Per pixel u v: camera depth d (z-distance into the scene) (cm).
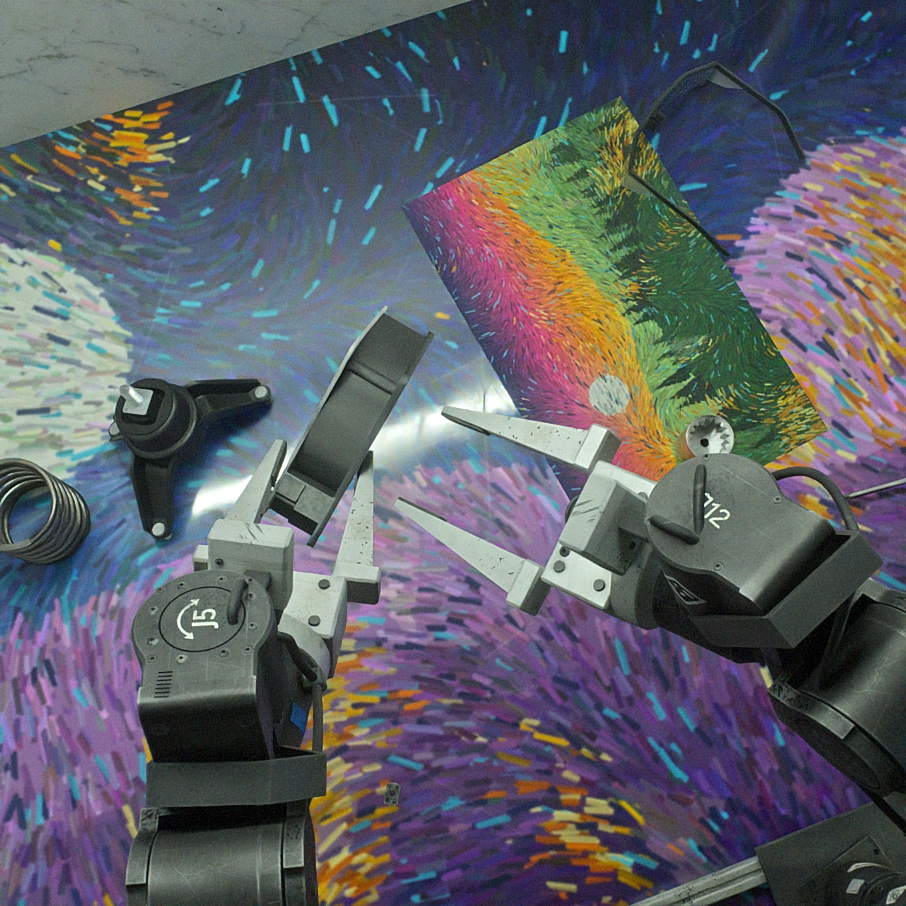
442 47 120.8
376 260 116.2
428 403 113.5
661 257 116.8
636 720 108.1
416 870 105.1
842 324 116.1
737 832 106.4
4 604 108.7
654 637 109.6
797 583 48.4
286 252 116.1
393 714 107.7
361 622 109.2
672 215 117.7
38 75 108.5
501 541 111.0
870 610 52.1
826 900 101.9
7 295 114.5
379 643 108.9
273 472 68.2
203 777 47.7
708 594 50.4
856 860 103.0
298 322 114.7
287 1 111.1
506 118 119.5
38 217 116.1
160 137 118.1
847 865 102.1
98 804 105.5
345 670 108.3
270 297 115.1
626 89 120.4
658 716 108.2
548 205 117.6
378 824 105.7
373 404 66.8
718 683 108.9
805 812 106.9
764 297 116.4
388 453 112.4
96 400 112.7
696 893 103.4
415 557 110.5
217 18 109.8
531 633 109.4
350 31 119.6
